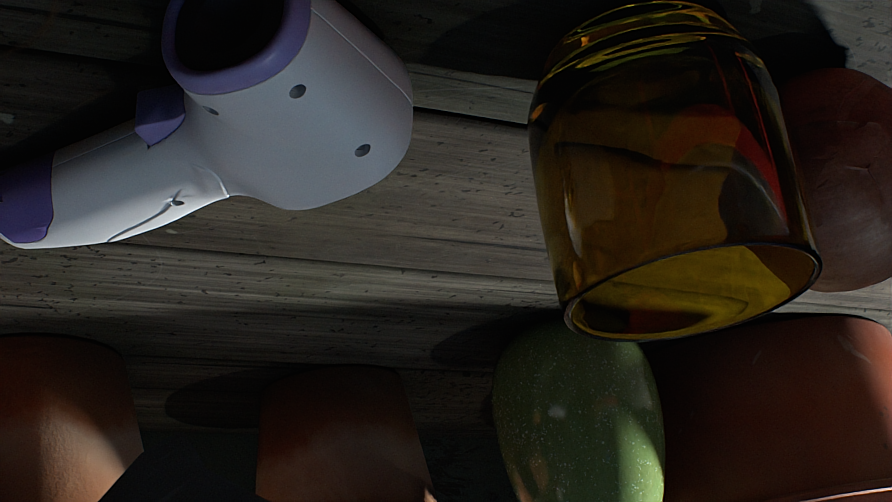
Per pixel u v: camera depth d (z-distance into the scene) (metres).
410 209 0.501
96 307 0.549
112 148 0.387
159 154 0.377
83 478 0.541
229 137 0.350
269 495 0.644
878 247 0.404
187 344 0.606
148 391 0.663
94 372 0.574
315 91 0.332
